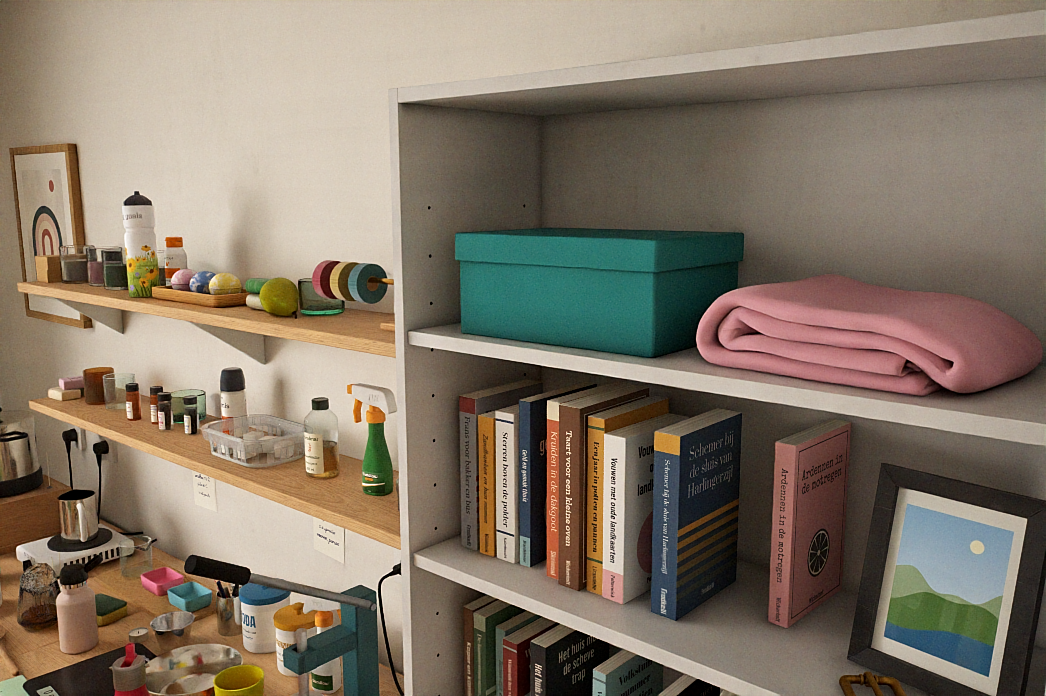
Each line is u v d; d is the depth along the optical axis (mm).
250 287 1701
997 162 957
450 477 1289
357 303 1733
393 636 1791
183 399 1959
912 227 1021
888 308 884
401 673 1789
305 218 1808
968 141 973
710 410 1224
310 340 1474
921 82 960
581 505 1110
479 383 1313
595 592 1120
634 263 984
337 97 1693
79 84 2383
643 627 1034
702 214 1194
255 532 2089
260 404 2005
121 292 2032
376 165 1645
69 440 2644
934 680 890
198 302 1783
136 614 2010
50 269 2249
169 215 2163
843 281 998
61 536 2276
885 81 948
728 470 1107
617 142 1268
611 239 999
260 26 1824
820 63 810
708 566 1094
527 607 1114
